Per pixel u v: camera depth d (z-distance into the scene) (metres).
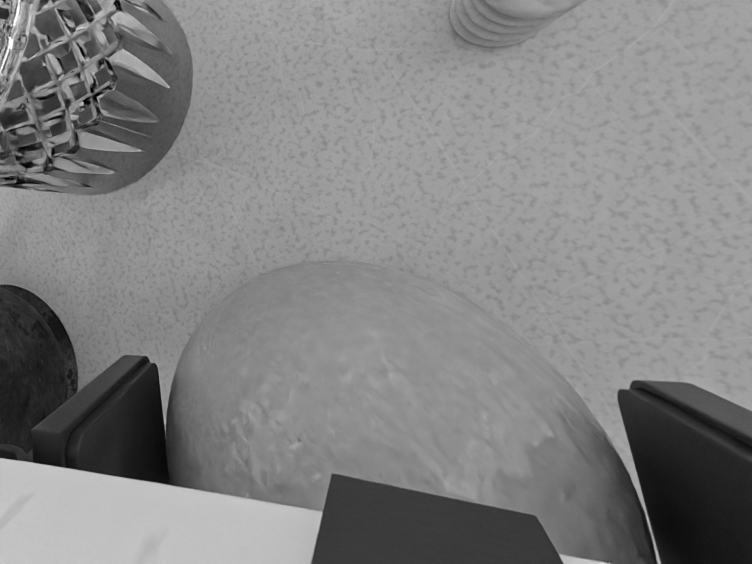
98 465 0.067
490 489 0.052
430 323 0.067
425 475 0.053
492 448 0.054
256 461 0.063
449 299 0.075
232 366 0.074
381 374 0.062
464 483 0.052
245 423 0.067
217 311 0.092
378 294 0.074
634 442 0.063
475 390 0.059
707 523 0.052
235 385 0.071
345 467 0.056
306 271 0.087
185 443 0.076
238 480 0.064
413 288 0.076
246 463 0.064
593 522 0.052
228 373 0.074
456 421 0.056
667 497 0.058
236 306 0.087
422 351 0.063
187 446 0.075
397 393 0.059
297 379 0.065
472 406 0.057
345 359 0.064
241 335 0.078
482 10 0.097
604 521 0.052
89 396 0.075
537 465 0.053
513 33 0.099
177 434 0.079
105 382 0.081
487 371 0.061
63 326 0.165
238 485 0.064
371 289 0.075
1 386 0.122
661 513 0.060
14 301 0.155
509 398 0.058
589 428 0.060
